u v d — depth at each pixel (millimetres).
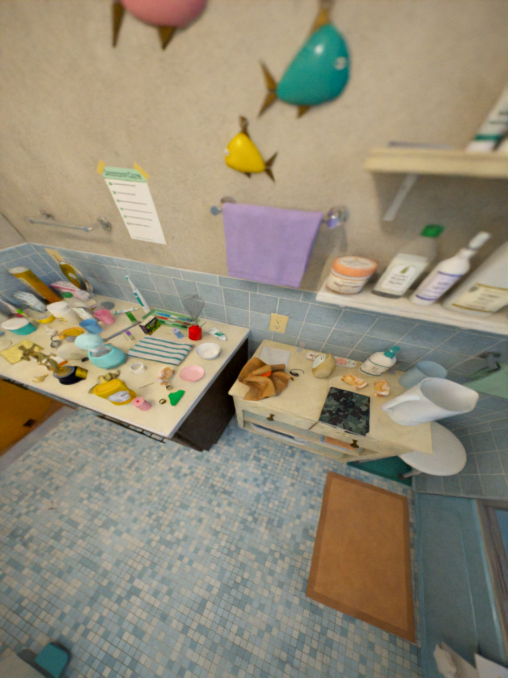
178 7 317
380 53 304
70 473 1246
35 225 853
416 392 585
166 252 748
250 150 431
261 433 1336
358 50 308
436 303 525
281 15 305
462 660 625
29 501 1150
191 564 989
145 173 546
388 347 778
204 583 948
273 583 950
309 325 816
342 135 382
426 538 1007
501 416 900
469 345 658
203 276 781
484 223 418
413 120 344
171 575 964
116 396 611
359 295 547
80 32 381
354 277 496
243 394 774
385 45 298
